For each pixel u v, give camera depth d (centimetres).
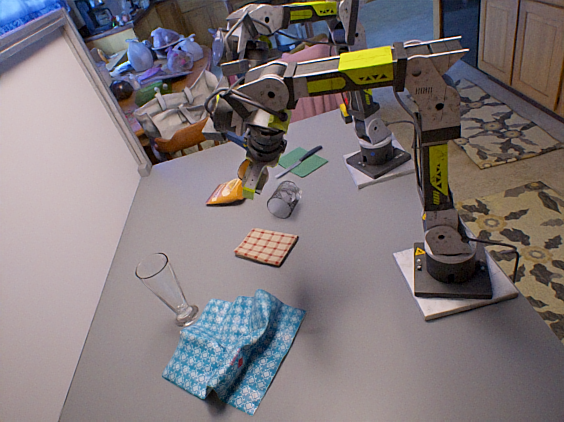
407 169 111.3
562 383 60.6
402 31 438.1
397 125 281.4
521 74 242.8
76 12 433.6
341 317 80.8
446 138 58.2
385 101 315.9
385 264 88.6
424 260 82.6
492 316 72.1
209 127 69.9
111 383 83.6
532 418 58.1
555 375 61.8
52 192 99.2
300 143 143.7
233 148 155.6
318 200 113.9
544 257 163.6
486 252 81.9
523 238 174.0
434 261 75.0
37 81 106.5
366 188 112.2
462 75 314.7
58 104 113.5
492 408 60.6
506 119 248.4
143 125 176.9
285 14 79.9
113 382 83.7
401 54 52.4
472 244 73.9
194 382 77.2
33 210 90.5
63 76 120.7
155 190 145.9
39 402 76.7
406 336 73.7
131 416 76.3
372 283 85.4
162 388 79.3
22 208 87.2
